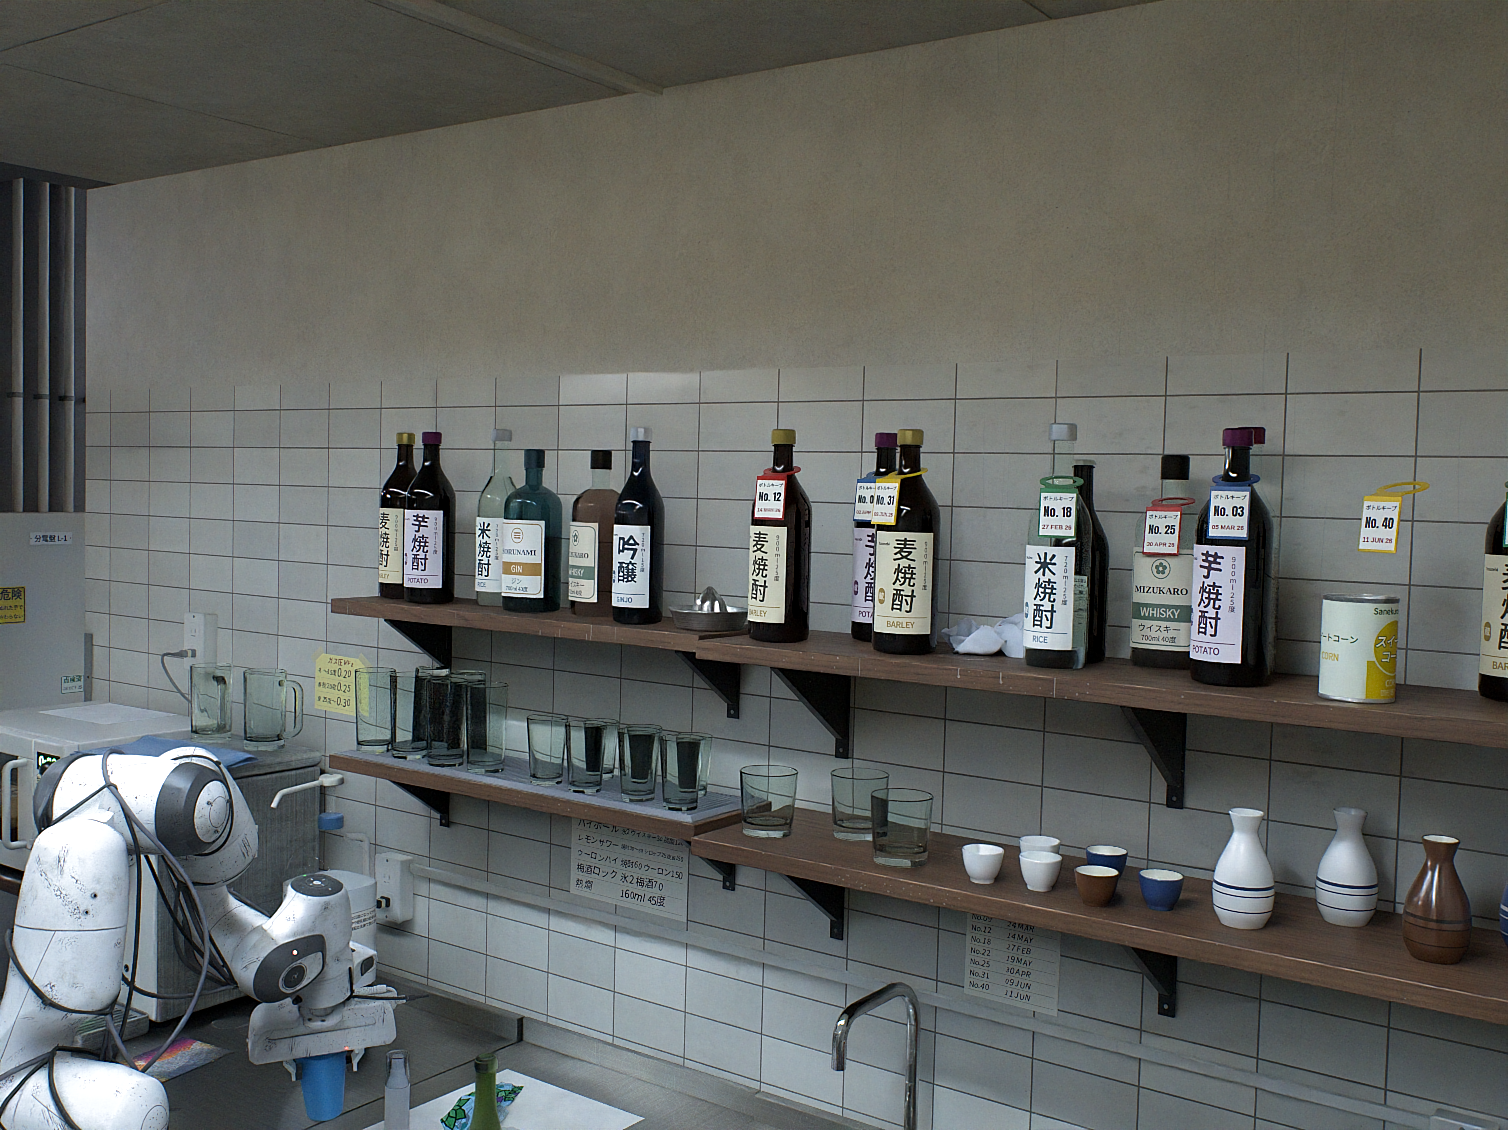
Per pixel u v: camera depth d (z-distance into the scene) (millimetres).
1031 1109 2017
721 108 2280
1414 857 1724
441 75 2301
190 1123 2200
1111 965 1944
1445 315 1690
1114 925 1663
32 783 2774
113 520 3283
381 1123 2216
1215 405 1846
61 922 1519
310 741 2900
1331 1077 1785
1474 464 1676
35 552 4367
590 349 2449
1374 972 1508
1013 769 2020
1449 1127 1678
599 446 2443
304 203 2870
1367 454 1743
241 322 2995
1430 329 1699
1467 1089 1697
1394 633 1545
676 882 2368
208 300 3058
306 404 2882
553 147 2486
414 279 2693
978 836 2053
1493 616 1580
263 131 2706
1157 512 1781
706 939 2322
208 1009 2670
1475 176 1668
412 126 2639
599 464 2301
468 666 2636
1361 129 1738
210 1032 2560
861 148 2136
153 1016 2551
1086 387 1945
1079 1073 1975
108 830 1575
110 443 3282
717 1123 2246
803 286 2200
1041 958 2001
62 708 3122
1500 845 1670
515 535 2343
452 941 2678
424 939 2722
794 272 2209
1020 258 1995
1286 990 1813
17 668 4340
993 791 2038
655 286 2365
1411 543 1717
